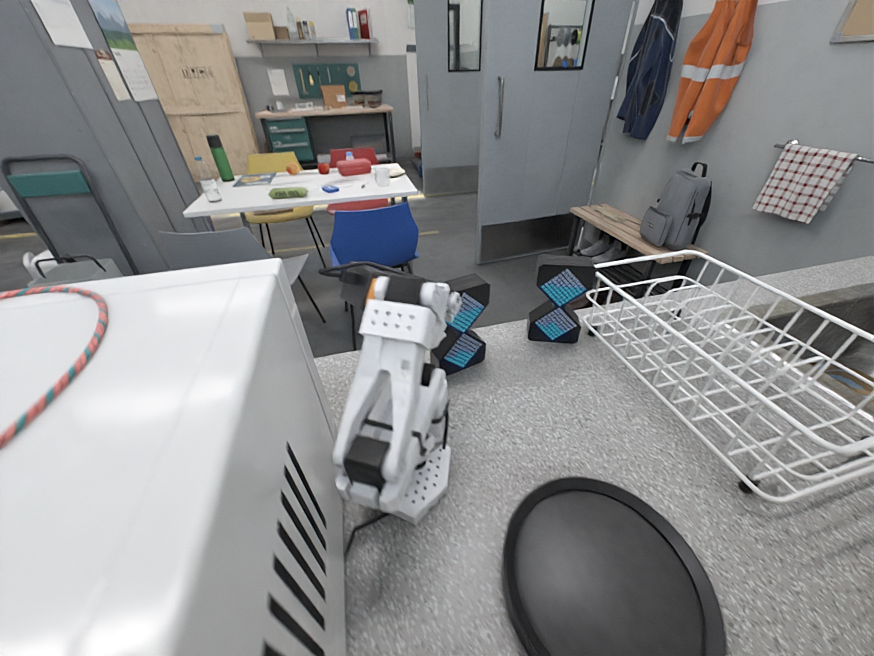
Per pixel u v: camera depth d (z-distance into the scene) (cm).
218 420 14.7
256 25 433.9
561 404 48.8
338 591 28.0
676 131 182.0
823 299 68.8
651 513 34.8
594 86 228.5
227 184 213.1
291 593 17.8
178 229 222.9
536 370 54.4
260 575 14.7
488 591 31.5
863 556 33.1
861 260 82.5
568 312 56.2
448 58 357.7
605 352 57.5
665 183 208.6
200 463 13.1
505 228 266.6
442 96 376.6
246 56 466.3
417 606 30.7
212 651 10.6
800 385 47.9
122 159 179.1
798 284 74.1
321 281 261.0
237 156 503.6
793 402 48.3
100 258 190.4
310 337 205.8
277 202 181.1
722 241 181.6
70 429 14.5
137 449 13.7
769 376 48.7
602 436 44.5
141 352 18.5
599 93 232.2
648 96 200.8
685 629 27.9
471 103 386.0
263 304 22.2
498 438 44.5
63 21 154.1
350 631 29.4
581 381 52.3
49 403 15.7
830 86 132.3
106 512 11.7
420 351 27.2
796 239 150.7
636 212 233.9
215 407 15.3
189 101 464.0
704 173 172.3
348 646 28.6
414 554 34.0
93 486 12.4
